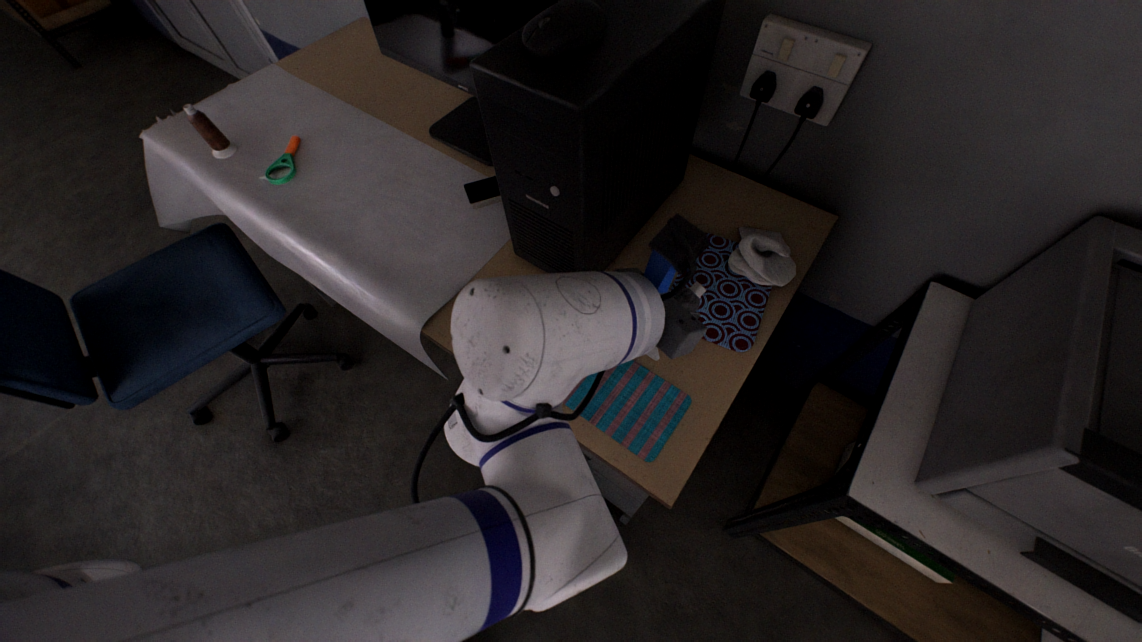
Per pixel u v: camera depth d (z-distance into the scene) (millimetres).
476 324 318
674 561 1234
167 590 189
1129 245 594
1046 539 566
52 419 1468
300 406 1481
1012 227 753
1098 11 531
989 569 605
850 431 1213
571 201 580
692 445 636
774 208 874
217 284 1170
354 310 925
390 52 950
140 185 2043
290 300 1702
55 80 2493
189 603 187
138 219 1932
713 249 818
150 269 1183
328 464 1382
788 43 714
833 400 1259
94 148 2183
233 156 972
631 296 386
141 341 1074
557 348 318
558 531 332
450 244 835
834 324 1163
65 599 176
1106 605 582
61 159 2143
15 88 2457
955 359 757
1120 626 571
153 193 1107
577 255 674
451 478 1356
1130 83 558
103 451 1411
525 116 509
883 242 912
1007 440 528
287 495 1336
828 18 692
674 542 1258
